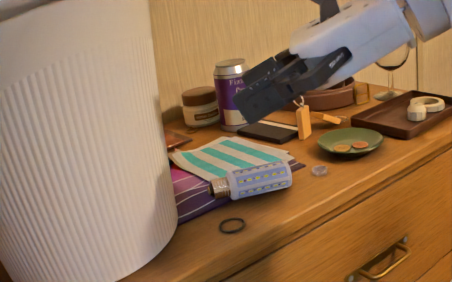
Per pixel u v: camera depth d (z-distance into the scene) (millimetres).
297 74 378
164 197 489
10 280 452
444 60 1560
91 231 407
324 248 611
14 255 401
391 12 369
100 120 379
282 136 748
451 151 778
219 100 799
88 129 371
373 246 691
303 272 595
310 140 745
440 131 735
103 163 394
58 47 326
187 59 908
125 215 430
